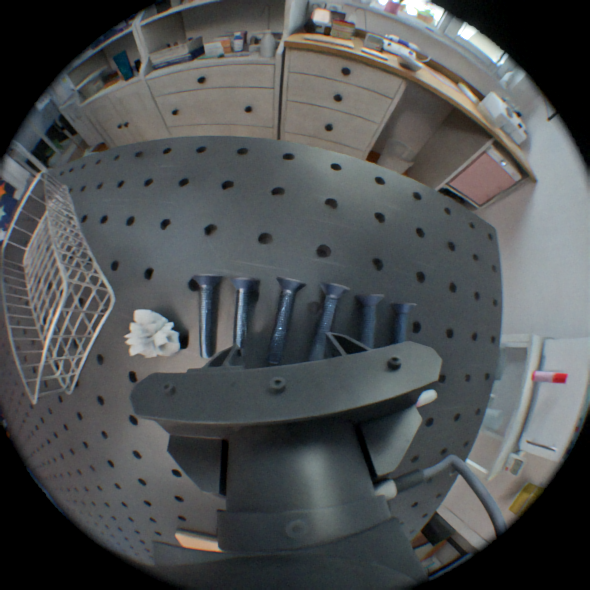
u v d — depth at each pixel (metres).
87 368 0.142
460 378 0.174
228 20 0.320
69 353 0.140
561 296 0.314
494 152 0.469
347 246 0.183
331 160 0.197
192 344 0.160
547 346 0.254
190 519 0.121
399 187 0.200
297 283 0.152
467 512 0.297
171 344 0.143
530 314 0.495
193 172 0.183
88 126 0.685
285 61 0.428
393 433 0.064
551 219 0.349
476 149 0.532
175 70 0.418
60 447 0.103
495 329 0.188
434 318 0.180
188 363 0.157
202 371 0.070
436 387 0.170
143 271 0.164
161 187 0.178
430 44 0.279
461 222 0.204
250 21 0.348
